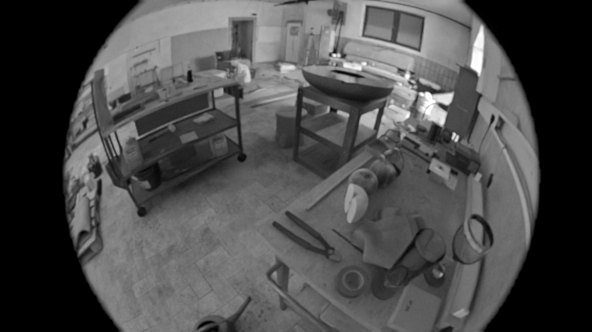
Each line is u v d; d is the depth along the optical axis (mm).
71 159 1685
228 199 1571
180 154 1648
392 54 3963
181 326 727
